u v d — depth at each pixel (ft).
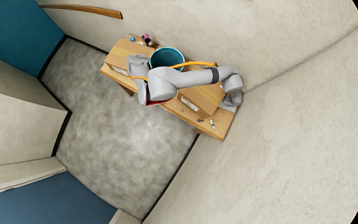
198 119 2.451
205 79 0.968
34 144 2.949
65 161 4.414
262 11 0.863
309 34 0.631
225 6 1.098
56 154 4.428
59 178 3.489
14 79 2.239
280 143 1.003
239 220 0.862
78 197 3.378
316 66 0.722
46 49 4.441
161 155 4.673
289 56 1.094
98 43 4.387
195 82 0.974
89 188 4.295
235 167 1.577
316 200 0.296
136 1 1.620
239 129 2.076
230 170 1.646
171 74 0.939
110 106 4.885
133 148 4.675
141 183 4.469
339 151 0.285
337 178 0.213
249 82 2.173
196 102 2.023
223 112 2.518
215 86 2.077
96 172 4.443
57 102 4.395
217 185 1.702
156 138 4.764
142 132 4.780
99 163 4.513
